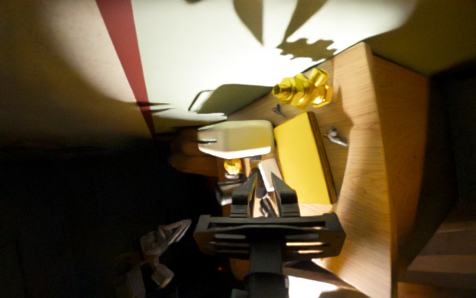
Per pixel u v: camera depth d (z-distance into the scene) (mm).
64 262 2329
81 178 2767
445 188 376
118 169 3036
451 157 427
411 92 314
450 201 392
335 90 269
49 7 116
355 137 246
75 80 241
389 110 255
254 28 188
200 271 2905
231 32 191
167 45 200
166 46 202
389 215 207
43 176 2187
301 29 194
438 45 239
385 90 256
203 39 199
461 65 330
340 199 277
